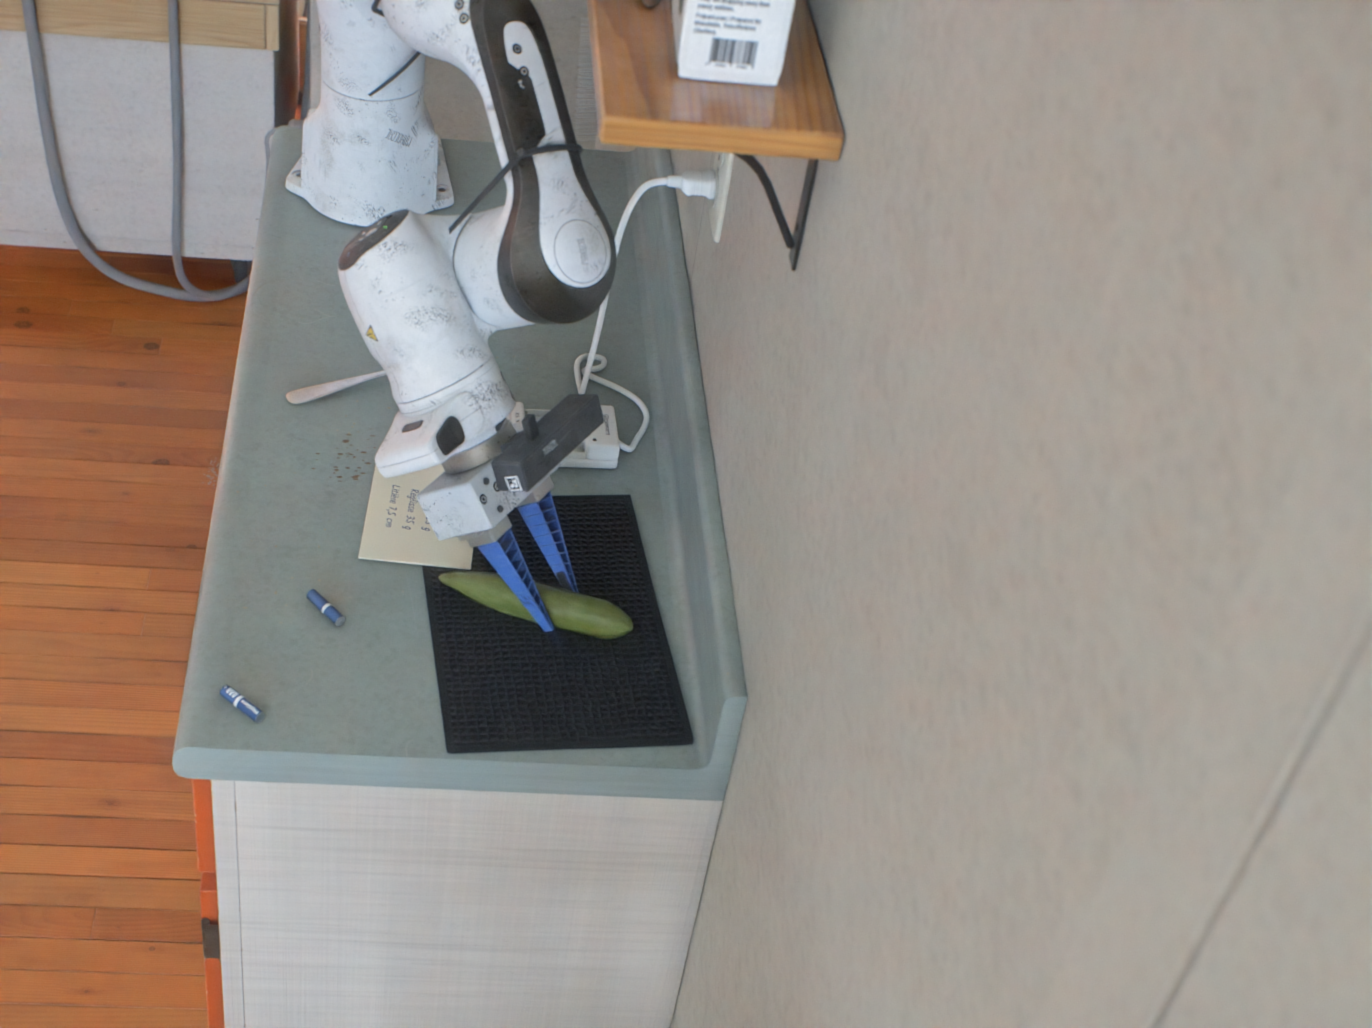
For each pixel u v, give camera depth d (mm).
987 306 891
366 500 1708
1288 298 584
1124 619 705
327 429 1777
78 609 2783
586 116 2294
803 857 1232
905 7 1070
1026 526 821
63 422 3092
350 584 1624
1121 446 715
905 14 1069
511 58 1417
